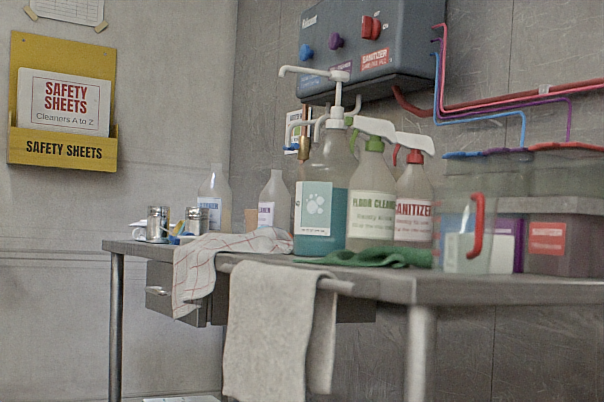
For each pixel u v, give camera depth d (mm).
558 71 1435
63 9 2381
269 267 1132
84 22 2425
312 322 1061
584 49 1383
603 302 1147
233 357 1226
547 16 1460
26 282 2386
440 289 954
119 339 2309
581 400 1383
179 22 2625
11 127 2248
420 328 969
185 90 2660
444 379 1711
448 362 1700
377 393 1938
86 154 2391
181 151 2670
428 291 943
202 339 2774
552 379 1442
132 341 2614
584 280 1148
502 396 1556
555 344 1436
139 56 2550
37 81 2298
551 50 1451
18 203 2353
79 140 2375
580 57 1391
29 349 2406
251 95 2624
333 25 1867
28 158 2285
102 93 2423
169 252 1728
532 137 1491
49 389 2453
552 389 1442
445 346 1709
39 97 2305
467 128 1652
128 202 2569
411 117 1825
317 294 1060
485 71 1606
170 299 1712
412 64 1660
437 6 1688
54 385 2462
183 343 2730
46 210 2407
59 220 2434
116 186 2540
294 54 2351
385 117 1918
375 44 1705
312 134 2242
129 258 2587
